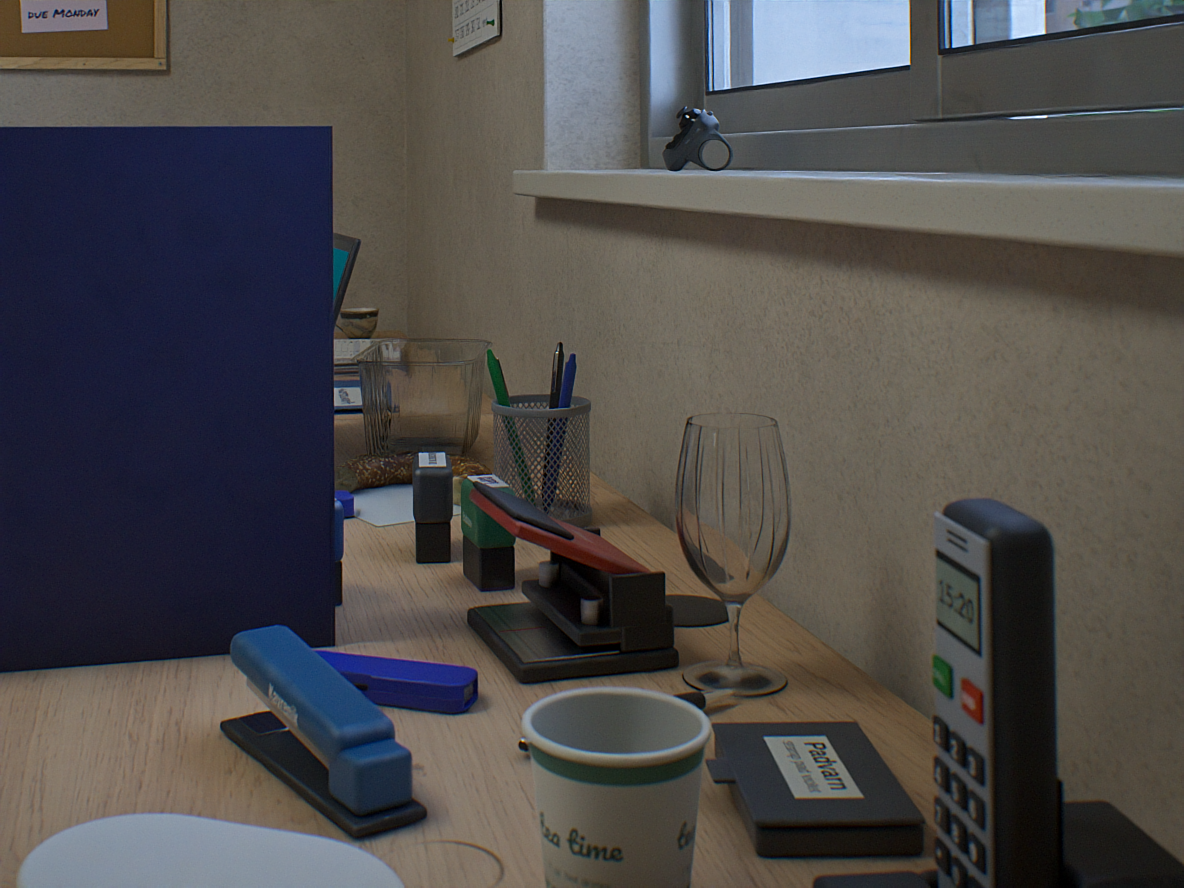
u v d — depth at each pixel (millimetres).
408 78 2621
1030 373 726
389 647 913
